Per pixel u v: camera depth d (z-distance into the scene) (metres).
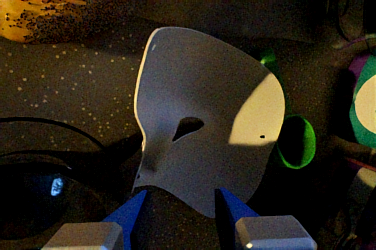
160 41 0.137
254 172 0.247
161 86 0.178
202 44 0.178
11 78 0.153
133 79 0.192
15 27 0.122
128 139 0.204
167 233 0.254
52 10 0.121
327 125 0.354
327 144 0.369
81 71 0.172
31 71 0.157
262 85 0.209
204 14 0.206
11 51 0.149
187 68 0.188
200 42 0.175
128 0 0.136
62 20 0.125
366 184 0.332
